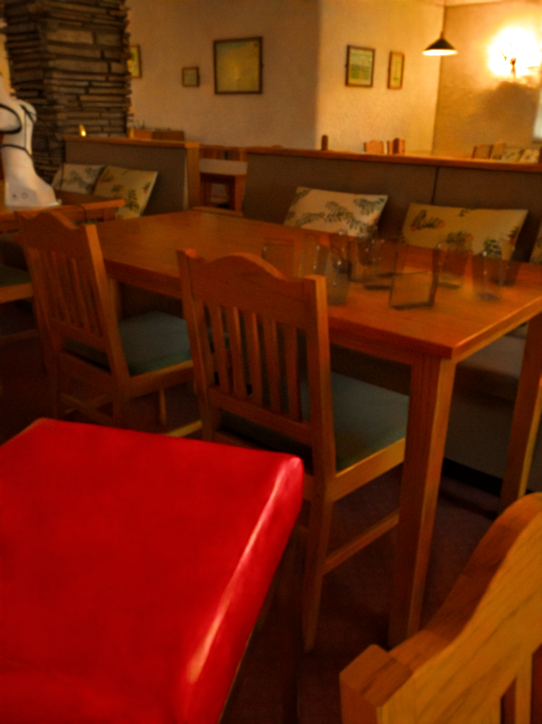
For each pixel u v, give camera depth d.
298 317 1.109
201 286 1.254
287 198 2.710
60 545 0.679
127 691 0.524
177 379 1.831
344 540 1.733
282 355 2.336
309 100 5.818
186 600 0.606
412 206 2.293
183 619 0.584
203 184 4.901
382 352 1.182
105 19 3.786
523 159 6.736
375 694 0.303
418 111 7.117
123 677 0.530
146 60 7.086
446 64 7.172
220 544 0.685
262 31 5.951
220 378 1.350
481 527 1.795
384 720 0.299
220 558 0.665
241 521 0.725
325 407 1.164
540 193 2.038
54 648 0.554
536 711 0.498
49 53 3.571
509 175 2.093
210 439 1.444
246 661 0.679
